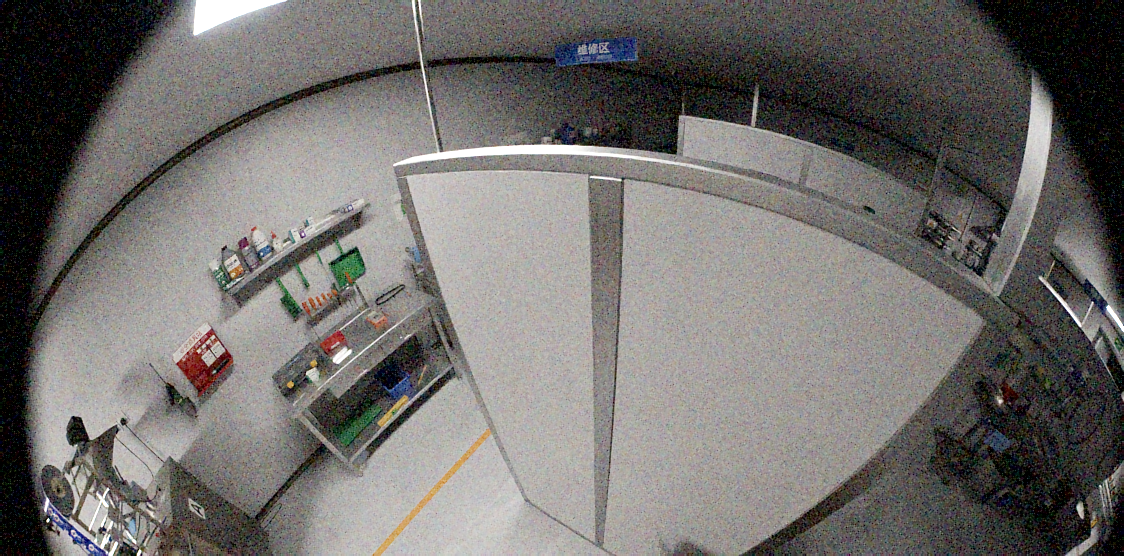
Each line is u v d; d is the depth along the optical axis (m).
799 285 0.304
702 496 0.710
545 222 0.456
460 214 0.545
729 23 0.850
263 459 1.668
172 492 0.745
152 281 0.657
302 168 1.250
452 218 0.565
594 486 1.051
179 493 0.805
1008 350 0.989
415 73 1.465
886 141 3.058
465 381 2.573
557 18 1.006
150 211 0.488
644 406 0.617
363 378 2.326
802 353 0.353
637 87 3.620
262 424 1.617
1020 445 0.811
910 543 1.323
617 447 0.784
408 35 0.829
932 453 1.728
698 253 0.358
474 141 2.219
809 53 0.916
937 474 1.592
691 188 0.307
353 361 1.647
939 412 0.250
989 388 1.080
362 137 1.470
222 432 1.328
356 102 1.284
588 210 0.403
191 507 0.852
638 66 2.842
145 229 0.501
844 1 0.266
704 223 0.328
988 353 0.168
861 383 0.318
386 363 2.482
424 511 1.830
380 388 2.295
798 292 0.310
